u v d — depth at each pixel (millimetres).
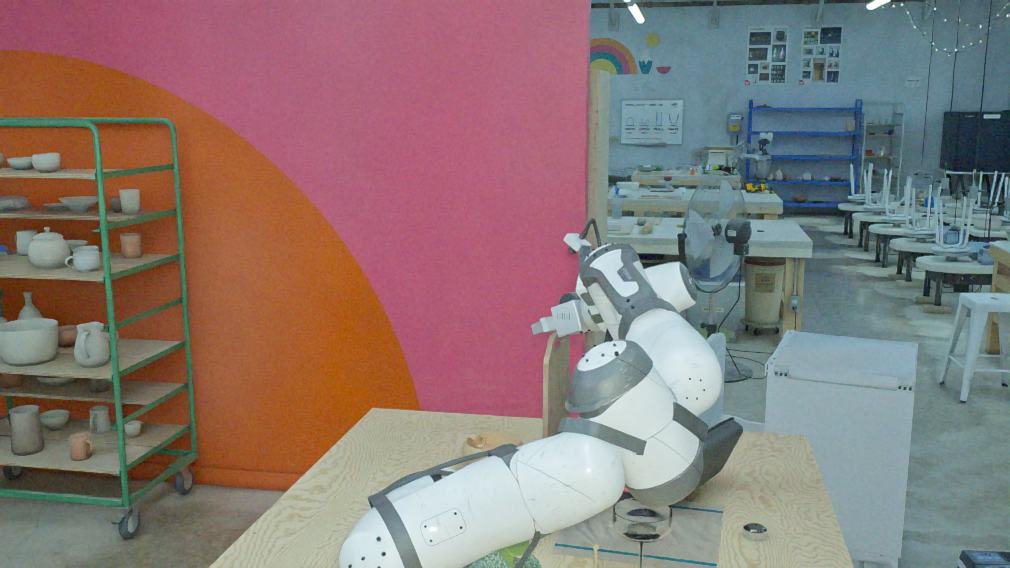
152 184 4254
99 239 4357
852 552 3517
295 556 1861
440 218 4025
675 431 1141
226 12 4038
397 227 4069
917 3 14303
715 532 1960
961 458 4801
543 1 3775
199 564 3715
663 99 15279
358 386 4244
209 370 4374
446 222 4023
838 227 13471
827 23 14597
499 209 3968
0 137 4357
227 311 4300
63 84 4246
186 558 3764
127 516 3897
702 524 1997
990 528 4019
